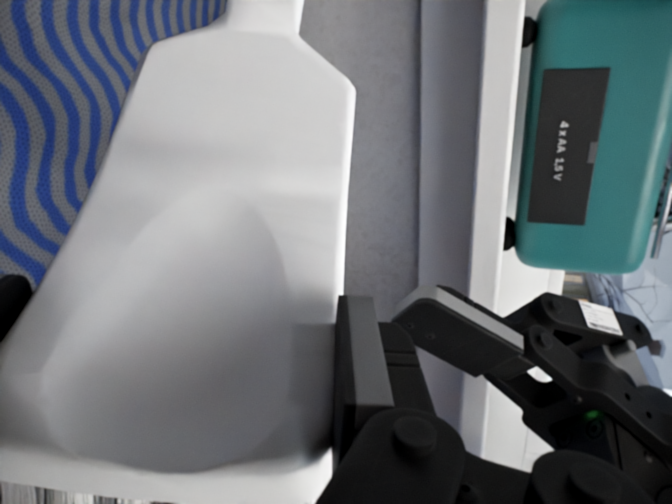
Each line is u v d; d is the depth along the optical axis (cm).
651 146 35.6
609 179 37.4
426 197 42.8
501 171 35.2
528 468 68.9
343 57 40.9
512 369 16.0
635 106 34.8
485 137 34.5
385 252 47.6
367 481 5.0
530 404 16.6
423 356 50.1
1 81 20.7
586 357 18.9
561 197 38.9
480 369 16.1
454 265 44.8
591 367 15.7
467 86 38.0
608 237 39.2
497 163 35.0
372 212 46.2
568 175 38.0
